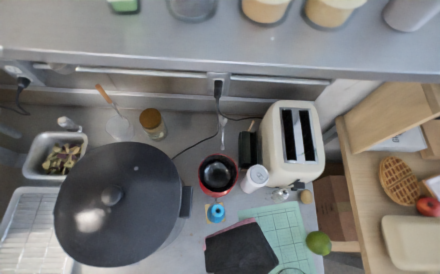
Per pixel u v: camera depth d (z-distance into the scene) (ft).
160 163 1.753
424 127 2.816
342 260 2.886
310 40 1.018
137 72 2.171
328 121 3.221
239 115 2.925
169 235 1.591
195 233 2.351
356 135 2.713
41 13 0.987
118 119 2.604
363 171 2.722
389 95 2.238
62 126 2.484
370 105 2.497
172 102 2.707
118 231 1.518
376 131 2.389
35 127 2.706
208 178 2.210
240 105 2.733
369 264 2.333
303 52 0.988
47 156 2.552
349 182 2.706
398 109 2.124
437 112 1.769
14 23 0.956
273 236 2.373
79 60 0.958
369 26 1.074
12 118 2.734
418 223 2.275
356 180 2.673
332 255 3.116
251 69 0.983
